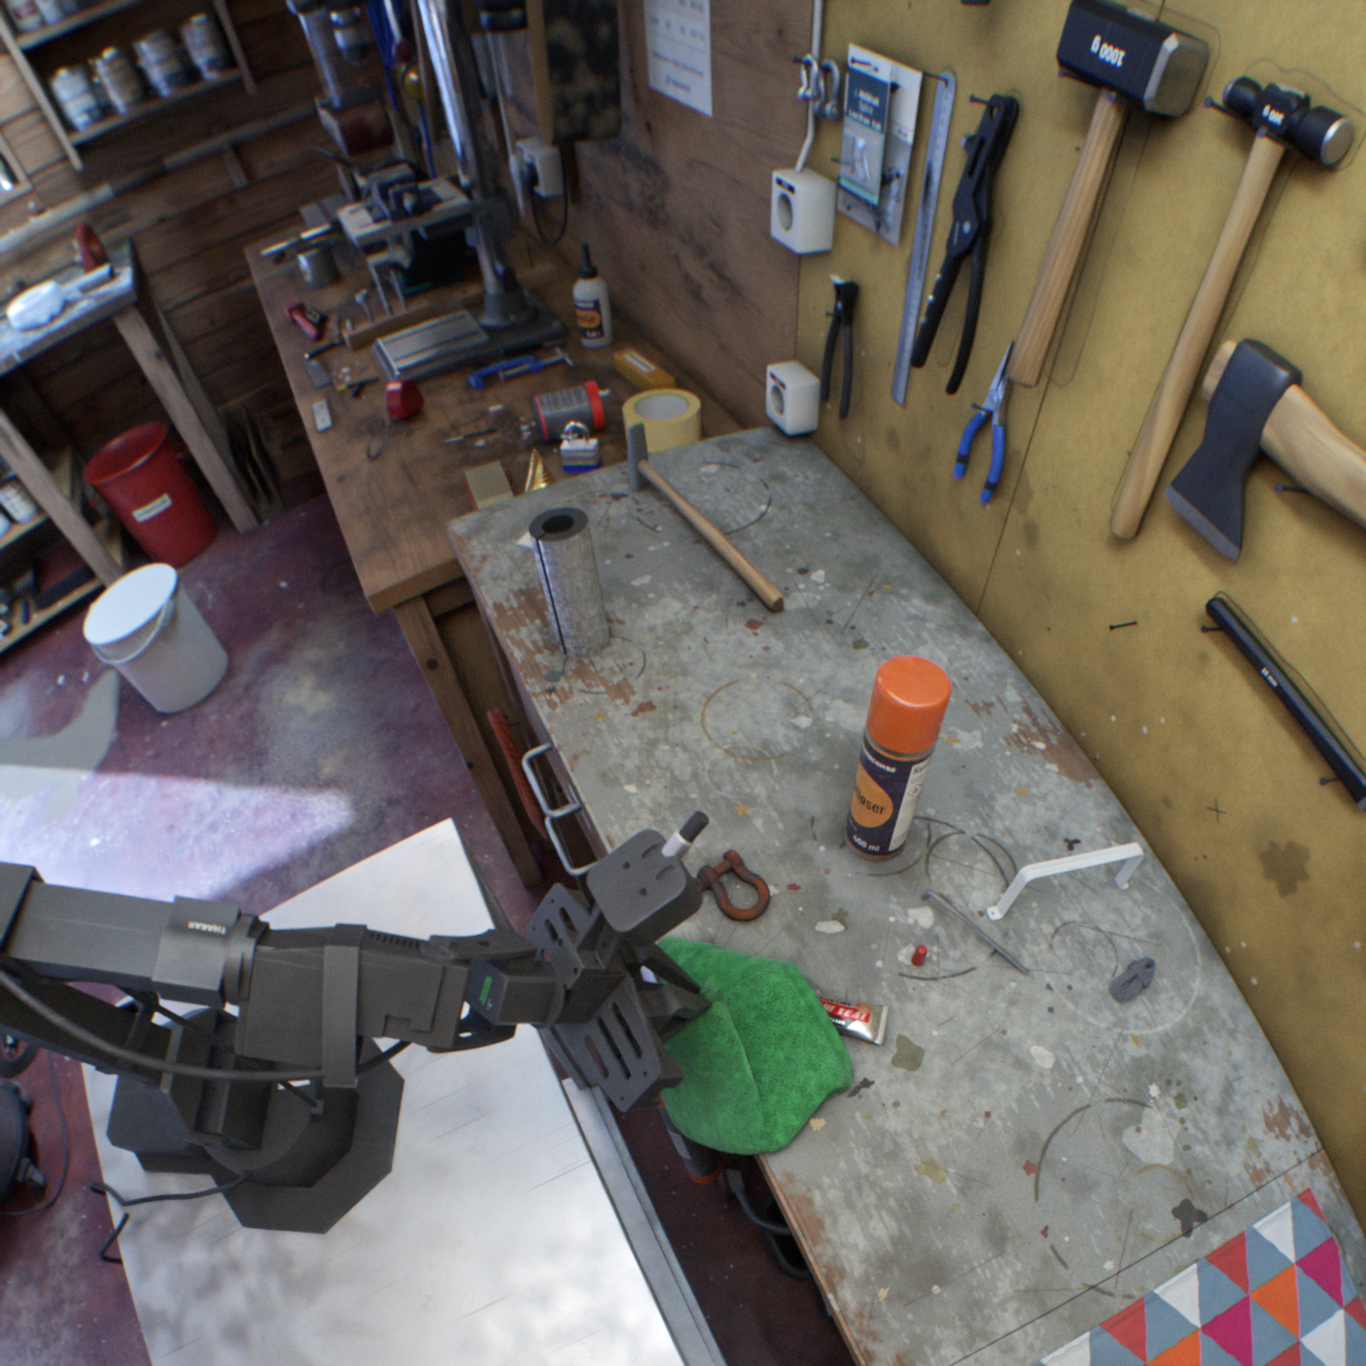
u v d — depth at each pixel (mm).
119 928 303
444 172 1243
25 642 1915
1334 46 162
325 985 342
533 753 818
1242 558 427
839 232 515
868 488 767
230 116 1030
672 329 894
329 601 1895
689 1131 672
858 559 754
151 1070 474
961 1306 625
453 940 376
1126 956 676
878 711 511
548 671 721
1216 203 262
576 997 437
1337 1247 635
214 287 1433
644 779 698
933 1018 663
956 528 683
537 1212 665
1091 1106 653
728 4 384
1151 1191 642
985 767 706
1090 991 670
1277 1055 666
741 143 514
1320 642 413
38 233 1021
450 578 889
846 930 675
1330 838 497
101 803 1783
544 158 761
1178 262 309
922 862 687
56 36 706
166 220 1195
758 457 788
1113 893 686
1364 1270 633
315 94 1068
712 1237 1607
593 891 395
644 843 388
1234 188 248
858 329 596
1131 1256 633
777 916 676
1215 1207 640
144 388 1603
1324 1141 649
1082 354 420
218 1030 543
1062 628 641
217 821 1764
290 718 1817
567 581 623
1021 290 418
